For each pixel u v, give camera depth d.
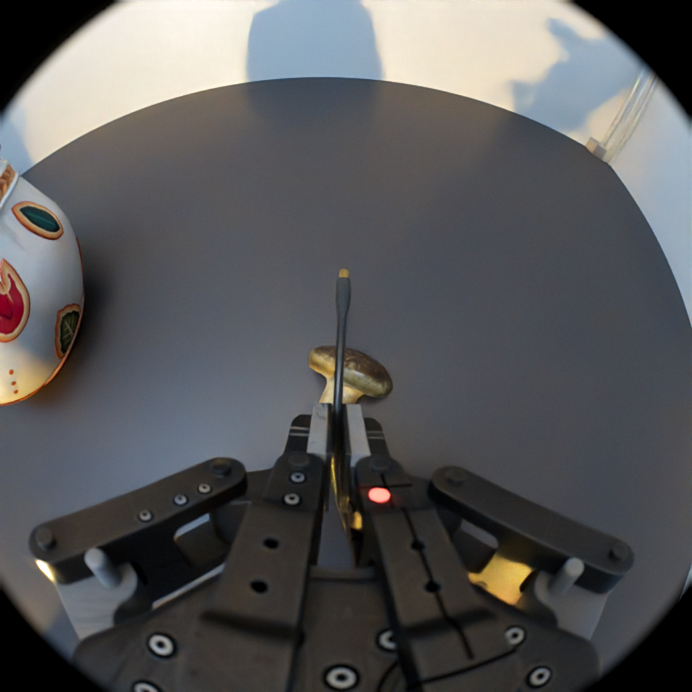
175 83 0.271
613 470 0.137
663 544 0.104
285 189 0.202
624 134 0.229
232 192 0.200
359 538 0.069
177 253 0.179
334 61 0.277
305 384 0.153
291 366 0.156
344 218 0.192
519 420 0.149
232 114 0.254
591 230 0.216
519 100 0.285
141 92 0.264
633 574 0.101
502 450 0.144
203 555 0.056
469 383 0.156
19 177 0.068
